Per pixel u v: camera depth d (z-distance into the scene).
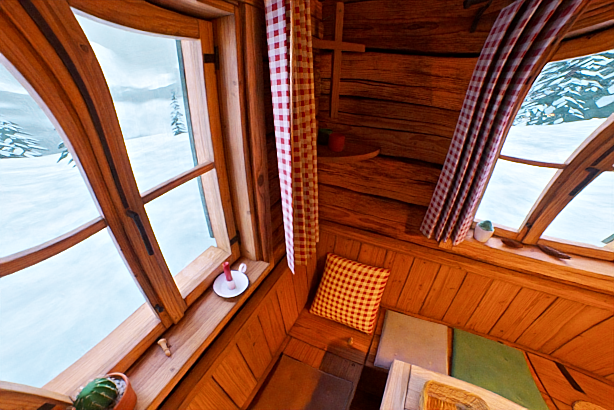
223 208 0.724
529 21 0.530
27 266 0.298
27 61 0.260
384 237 1.193
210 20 0.469
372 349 1.114
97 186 0.360
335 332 1.207
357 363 1.059
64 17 0.277
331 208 1.284
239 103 0.561
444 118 0.820
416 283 1.206
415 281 1.204
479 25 0.632
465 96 0.675
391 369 0.757
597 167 0.713
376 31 0.764
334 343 1.152
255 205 0.753
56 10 0.272
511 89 0.590
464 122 0.694
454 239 0.942
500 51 0.561
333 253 1.381
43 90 0.271
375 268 1.246
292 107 0.540
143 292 0.510
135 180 0.432
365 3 0.727
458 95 0.756
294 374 0.992
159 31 0.373
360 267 1.261
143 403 0.435
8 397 0.327
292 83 0.508
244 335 0.827
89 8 0.292
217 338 0.746
